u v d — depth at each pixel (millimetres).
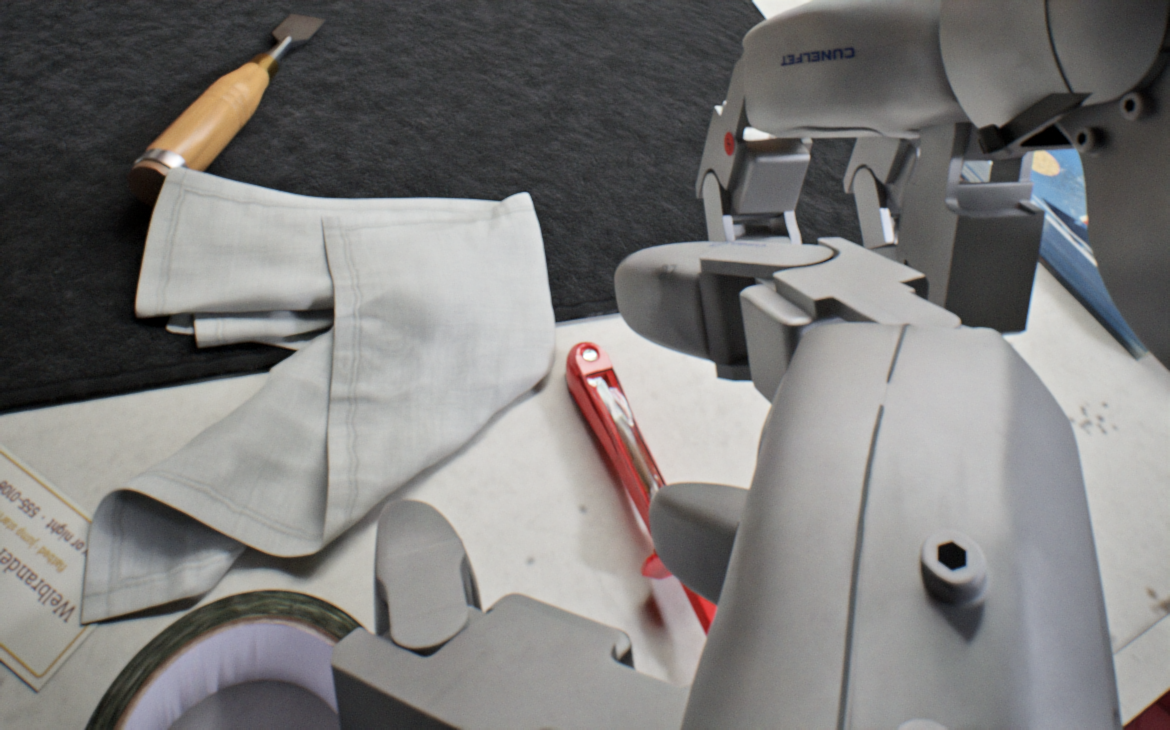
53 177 492
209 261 463
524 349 456
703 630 368
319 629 312
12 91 533
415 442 410
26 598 345
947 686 83
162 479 369
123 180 500
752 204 293
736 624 96
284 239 479
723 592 103
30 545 359
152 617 349
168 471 372
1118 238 162
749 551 103
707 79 682
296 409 405
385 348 433
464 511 404
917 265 244
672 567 212
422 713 114
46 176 491
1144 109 163
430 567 145
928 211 239
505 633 126
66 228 469
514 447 432
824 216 593
